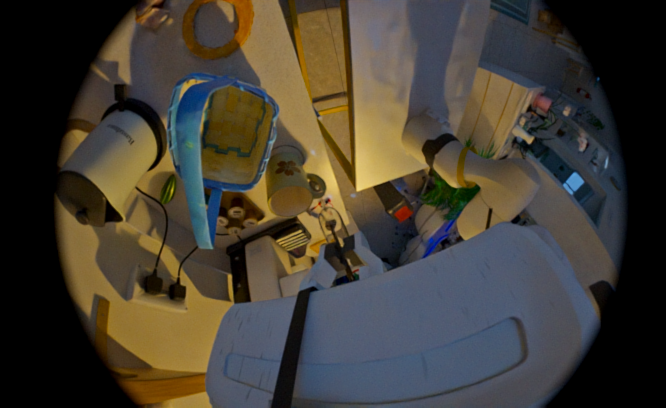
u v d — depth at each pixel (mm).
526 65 1214
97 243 128
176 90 121
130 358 94
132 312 152
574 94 1494
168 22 93
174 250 335
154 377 70
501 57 1099
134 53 91
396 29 248
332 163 1611
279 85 263
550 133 1534
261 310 87
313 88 1021
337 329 61
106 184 96
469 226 348
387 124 448
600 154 888
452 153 371
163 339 187
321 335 61
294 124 336
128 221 215
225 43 168
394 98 389
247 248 520
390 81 348
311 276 105
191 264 387
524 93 679
